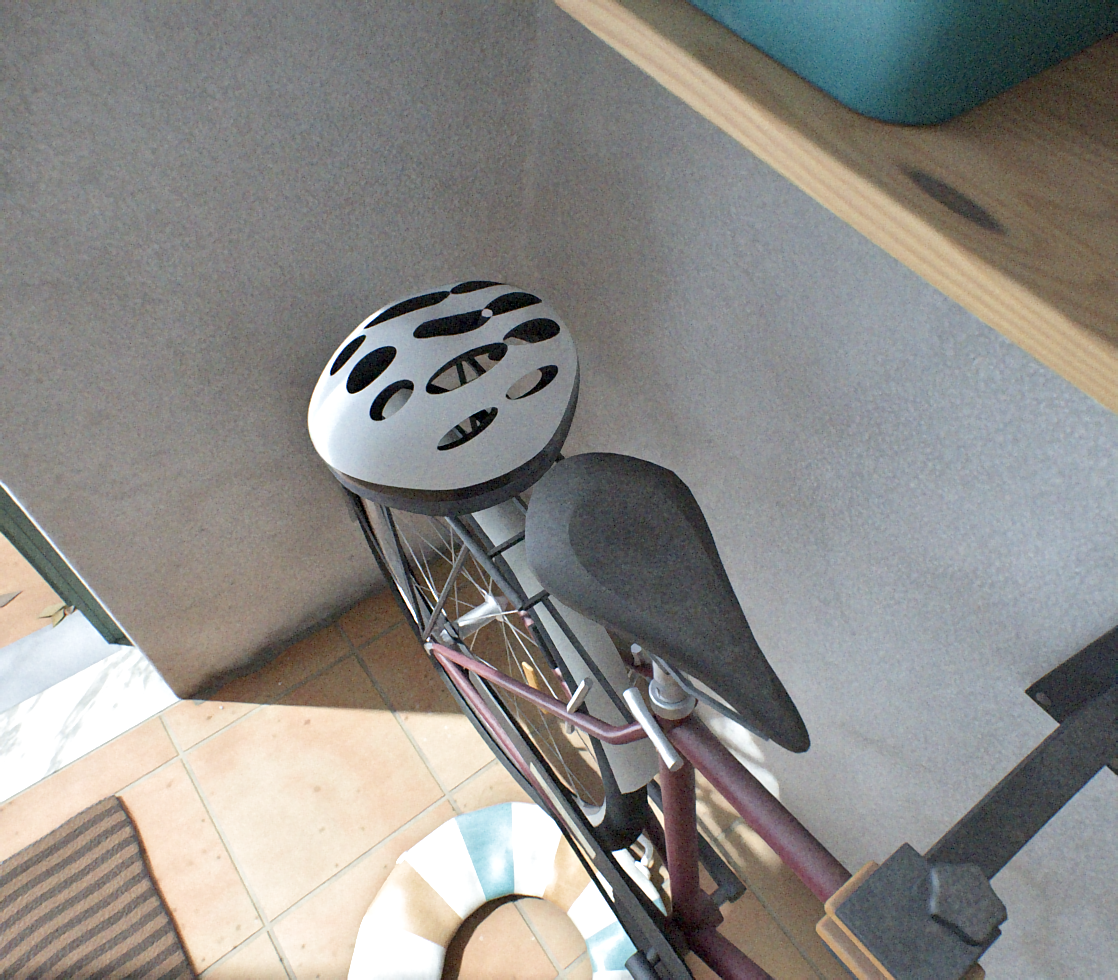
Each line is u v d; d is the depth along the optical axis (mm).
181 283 934
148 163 824
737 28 423
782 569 1097
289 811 1443
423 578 1704
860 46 376
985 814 681
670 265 987
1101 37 434
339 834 1428
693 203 909
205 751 1491
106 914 1342
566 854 1388
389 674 1587
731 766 672
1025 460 734
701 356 1021
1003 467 755
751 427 1009
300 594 1526
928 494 839
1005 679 876
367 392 671
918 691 994
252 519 1290
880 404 832
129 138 798
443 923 1327
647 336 1093
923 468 828
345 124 921
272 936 1343
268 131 874
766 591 1151
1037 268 342
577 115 1002
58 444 985
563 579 601
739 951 908
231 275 966
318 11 823
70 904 1349
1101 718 734
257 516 1292
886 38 366
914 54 365
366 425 675
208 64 795
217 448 1139
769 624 1185
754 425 1003
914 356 773
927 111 384
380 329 695
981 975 558
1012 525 777
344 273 1062
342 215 1000
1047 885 981
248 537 1316
